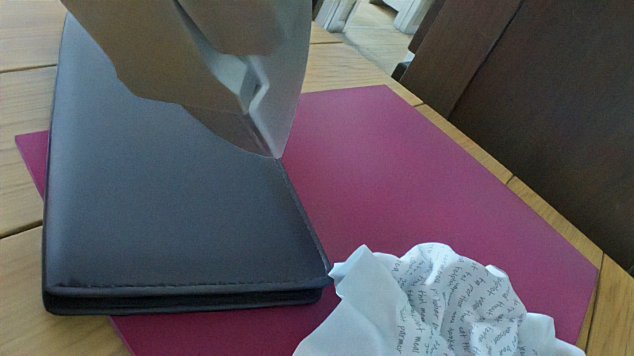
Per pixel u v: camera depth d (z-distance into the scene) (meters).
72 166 0.175
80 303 0.146
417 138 0.384
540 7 0.427
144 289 0.150
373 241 0.253
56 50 0.273
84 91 0.215
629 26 0.378
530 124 0.465
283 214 0.210
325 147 0.310
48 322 0.144
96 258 0.149
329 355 0.176
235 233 0.187
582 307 0.290
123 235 0.161
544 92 0.447
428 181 0.334
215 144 0.228
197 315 0.171
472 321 0.199
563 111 0.439
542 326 0.220
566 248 0.349
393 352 0.180
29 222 0.171
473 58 0.481
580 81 0.421
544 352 0.231
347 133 0.338
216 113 0.052
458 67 0.494
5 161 0.188
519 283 0.280
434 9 0.508
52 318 0.146
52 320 0.145
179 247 0.169
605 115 0.413
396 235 0.266
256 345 0.172
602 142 0.421
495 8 0.452
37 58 0.257
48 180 0.167
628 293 0.346
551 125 0.451
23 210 0.174
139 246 0.161
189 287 0.160
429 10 0.512
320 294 0.199
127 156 0.194
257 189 0.215
